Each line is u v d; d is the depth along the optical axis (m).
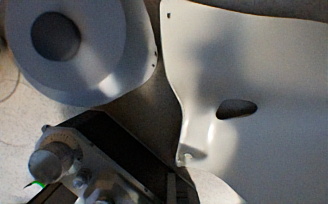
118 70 0.065
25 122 0.162
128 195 0.094
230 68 0.145
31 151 0.167
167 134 0.158
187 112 0.137
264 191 0.137
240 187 0.143
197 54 0.137
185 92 0.135
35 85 0.069
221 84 0.145
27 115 0.161
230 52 0.141
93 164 0.100
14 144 0.166
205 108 0.135
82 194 0.104
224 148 0.149
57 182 0.104
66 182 0.103
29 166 0.087
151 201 0.103
